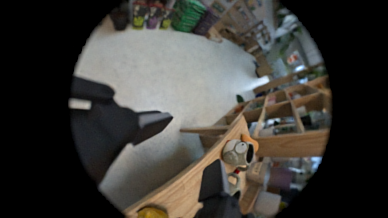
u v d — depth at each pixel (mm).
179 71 1111
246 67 3017
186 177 177
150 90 838
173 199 137
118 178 422
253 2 1158
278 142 362
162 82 939
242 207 244
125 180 454
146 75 834
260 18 1862
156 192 129
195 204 160
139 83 773
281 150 352
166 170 727
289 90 888
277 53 6047
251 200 257
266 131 521
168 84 980
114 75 603
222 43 2295
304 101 474
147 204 100
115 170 433
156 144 755
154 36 966
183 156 883
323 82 444
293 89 832
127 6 585
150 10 640
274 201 194
